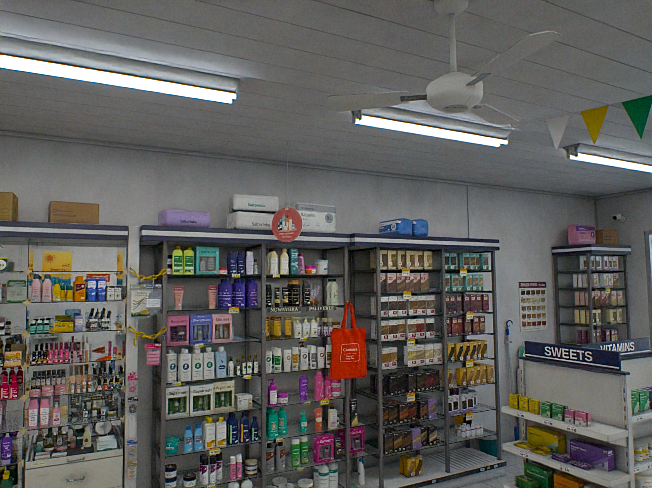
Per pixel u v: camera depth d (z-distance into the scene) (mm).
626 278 5895
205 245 3967
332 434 4071
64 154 3651
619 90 2834
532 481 3168
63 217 3352
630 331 5859
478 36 2202
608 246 5695
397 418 4333
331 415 4090
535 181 5424
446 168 4773
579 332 5708
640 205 5947
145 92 2813
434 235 5195
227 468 4026
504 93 2875
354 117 3074
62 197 3626
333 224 4239
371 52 2351
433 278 5134
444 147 4027
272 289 4314
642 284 5901
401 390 4378
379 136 3710
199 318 3639
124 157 3843
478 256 4915
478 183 5506
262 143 3868
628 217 6071
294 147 3991
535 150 4136
